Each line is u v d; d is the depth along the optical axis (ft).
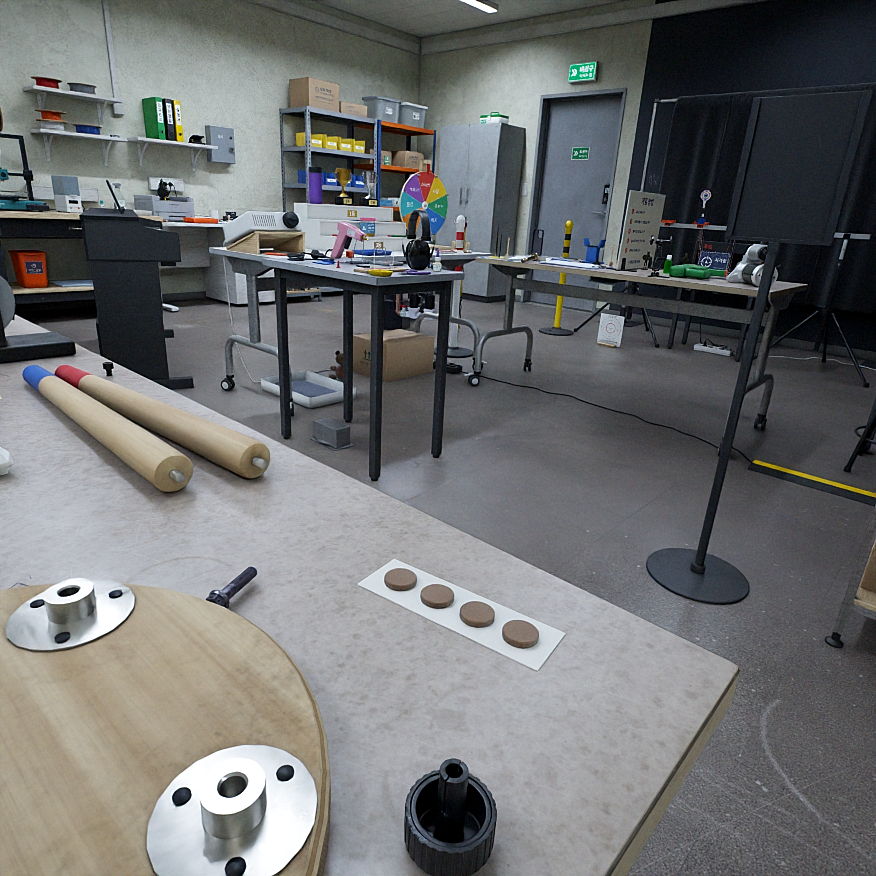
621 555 6.042
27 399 2.349
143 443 1.723
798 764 3.798
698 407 11.041
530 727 0.980
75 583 1.074
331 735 0.945
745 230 4.837
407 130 23.139
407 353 11.732
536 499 7.125
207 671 0.960
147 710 0.881
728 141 16.257
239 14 17.984
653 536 6.440
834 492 7.730
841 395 12.396
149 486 1.711
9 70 14.459
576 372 13.024
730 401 11.530
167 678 0.941
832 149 4.346
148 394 2.487
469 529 6.370
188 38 17.143
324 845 0.737
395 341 11.562
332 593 1.288
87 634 1.016
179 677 0.945
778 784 3.653
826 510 7.265
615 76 18.617
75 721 0.856
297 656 1.105
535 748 0.942
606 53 18.642
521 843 0.799
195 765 0.795
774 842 3.307
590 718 1.005
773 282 8.250
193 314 16.953
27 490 1.649
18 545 1.396
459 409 10.178
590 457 8.461
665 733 0.984
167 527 1.506
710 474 8.118
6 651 0.977
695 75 17.145
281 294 7.769
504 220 21.539
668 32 17.358
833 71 15.077
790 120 4.474
